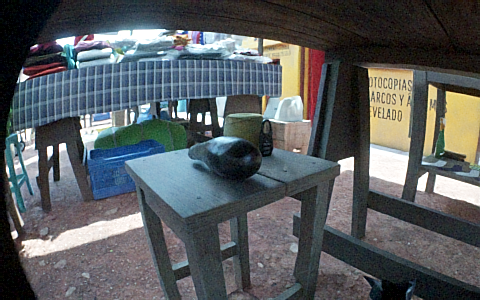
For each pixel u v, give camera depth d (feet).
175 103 11.128
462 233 2.045
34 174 4.762
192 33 9.705
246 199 0.928
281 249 2.883
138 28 1.173
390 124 8.526
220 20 1.287
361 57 1.972
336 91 2.058
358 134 2.494
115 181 4.106
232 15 1.204
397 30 1.235
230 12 1.146
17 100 2.042
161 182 1.031
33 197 3.345
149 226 1.410
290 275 2.432
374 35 1.467
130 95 3.603
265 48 12.615
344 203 4.160
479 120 5.904
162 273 1.526
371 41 1.682
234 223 1.988
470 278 2.005
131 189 4.228
